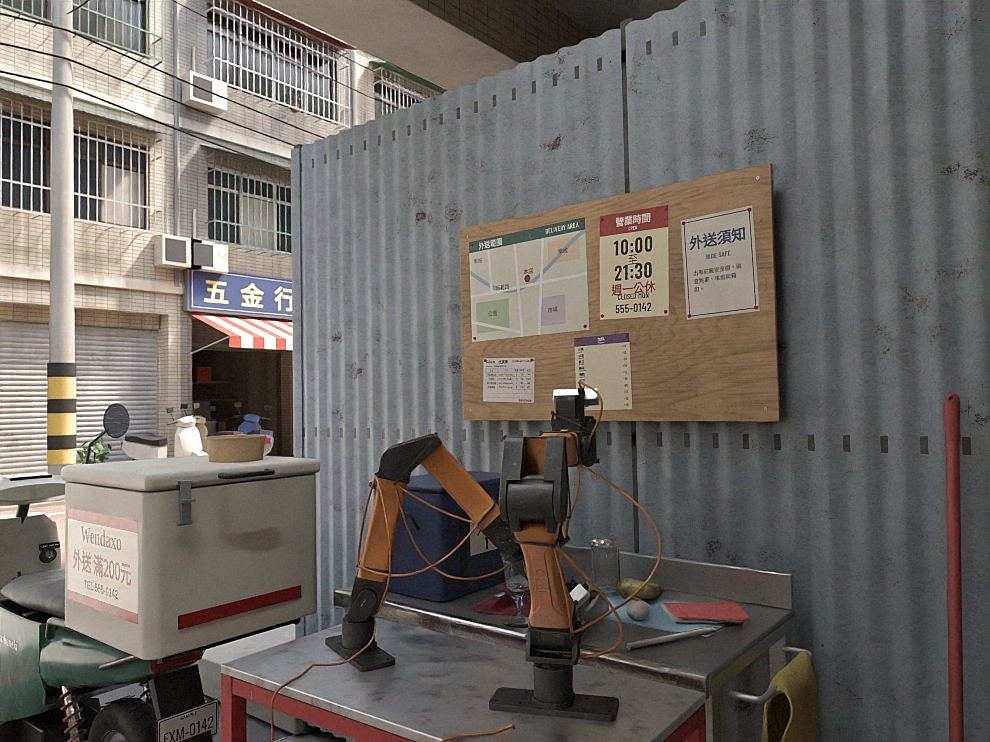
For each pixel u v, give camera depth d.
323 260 2.831
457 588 1.797
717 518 1.838
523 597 1.780
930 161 1.549
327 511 2.792
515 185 2.256
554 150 2.167
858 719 1.630
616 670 1.379
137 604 1.573
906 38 1.593
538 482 1.060
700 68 1.886
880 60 1.613
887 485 1.601
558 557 1.074
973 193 1.500
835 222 1.677
